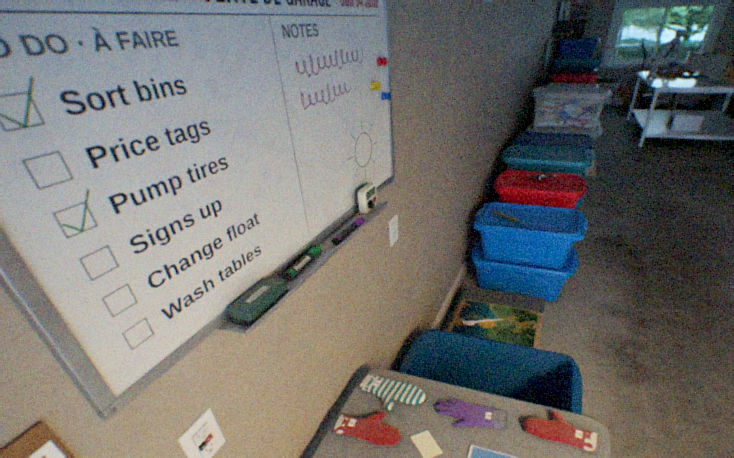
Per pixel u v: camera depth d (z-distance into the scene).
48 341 0.451
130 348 0.548
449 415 1.147
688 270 2.966
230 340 0.750
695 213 3.809
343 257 1.120
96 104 0.453
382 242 1.372
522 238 2.470
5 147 0.386
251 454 0.880
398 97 1.274
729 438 1.785
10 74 0.379
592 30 8.077
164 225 0.562
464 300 2.547
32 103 0.399
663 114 6.688
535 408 1.167
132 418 0.585
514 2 2.927
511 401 1.191
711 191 4.265
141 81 0.495
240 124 0.659
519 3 3.145
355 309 1.263
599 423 1.116
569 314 2.573
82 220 0.461
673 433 1.816
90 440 0.531
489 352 1.785
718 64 7.513
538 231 2.396
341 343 1.212
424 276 1.972
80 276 0.471
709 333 2.375
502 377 1.826
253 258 0.750
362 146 1.078
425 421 1.142
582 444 1.046
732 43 7.501
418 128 1.500
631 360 2.210
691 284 2.811
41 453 0.470
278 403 0.944
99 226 0.480
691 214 3.793
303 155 0.837
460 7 1.715
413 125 1.445
